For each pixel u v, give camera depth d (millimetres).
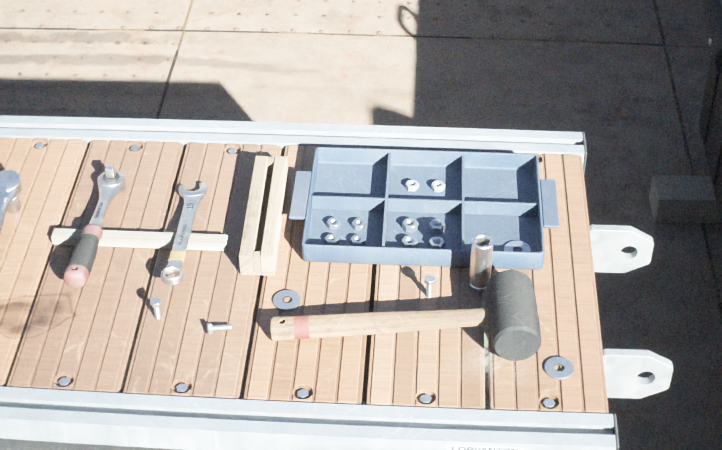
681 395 2534
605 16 3585
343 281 1696
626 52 3449
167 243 1738
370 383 1565
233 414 1541
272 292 1682
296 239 1759
